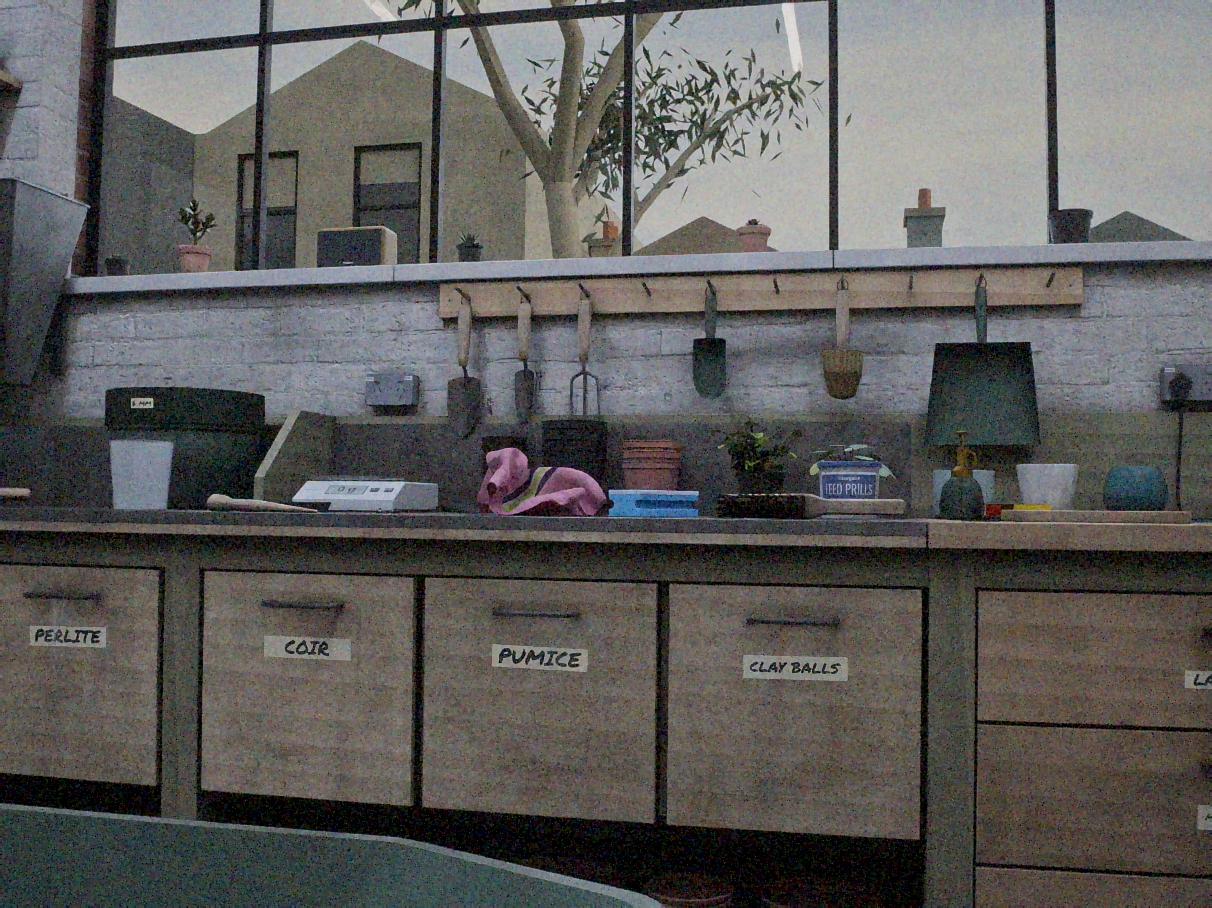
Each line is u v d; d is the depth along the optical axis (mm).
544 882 948
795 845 2549
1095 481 2422
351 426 2774
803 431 2552
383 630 2002
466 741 1964
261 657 2048
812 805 1840
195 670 2077
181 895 1066
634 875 2314
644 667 1905
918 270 2523
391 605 2001
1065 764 1763
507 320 2734
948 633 1809
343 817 2688
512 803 1943
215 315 2895
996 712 1788
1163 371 2393
